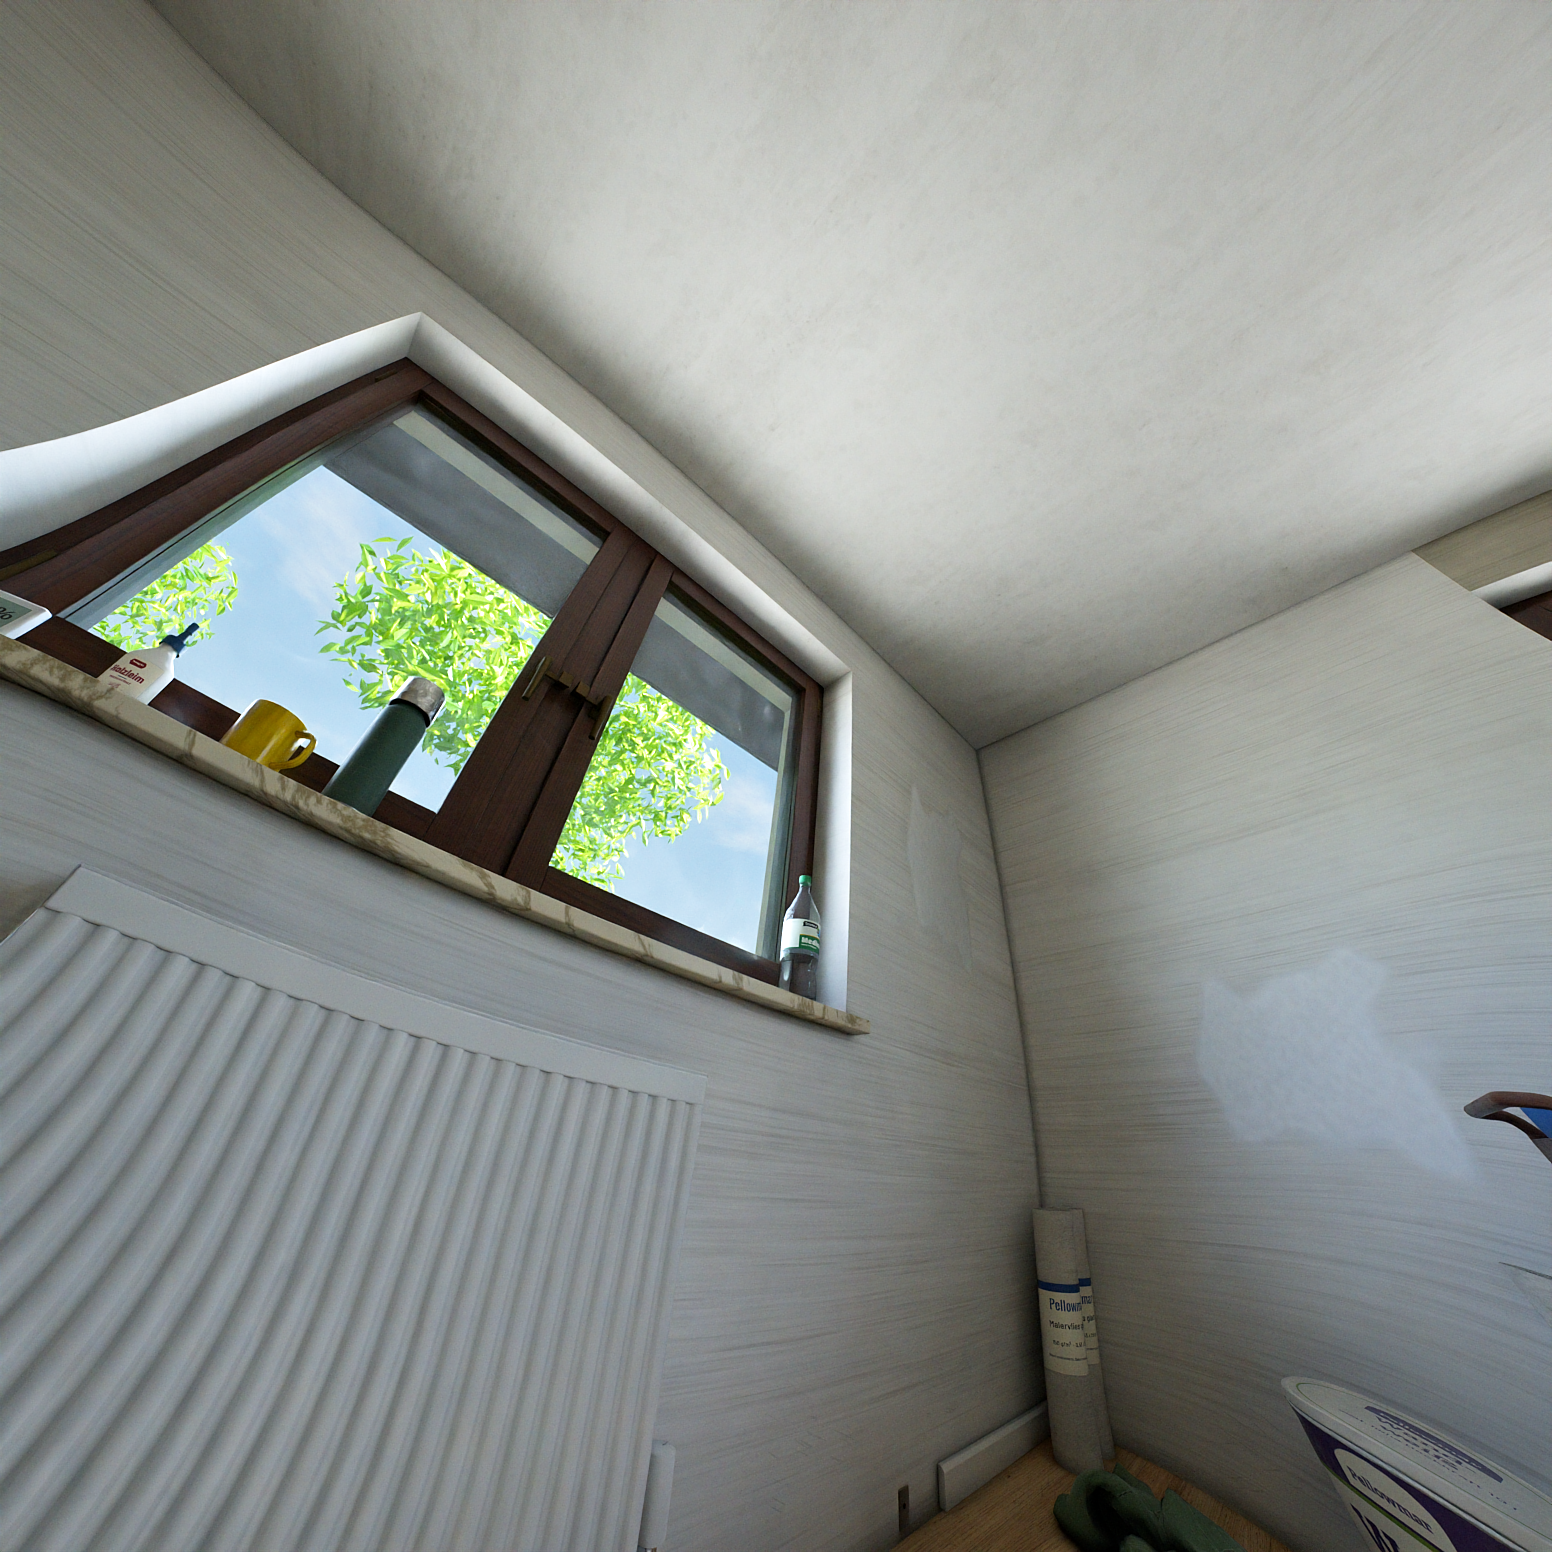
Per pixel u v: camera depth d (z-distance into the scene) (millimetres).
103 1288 307
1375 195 884
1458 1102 895
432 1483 372
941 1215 1101
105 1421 295
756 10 808
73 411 549
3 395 511
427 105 940
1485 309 984
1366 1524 677
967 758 2411
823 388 1408
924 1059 1292
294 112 962
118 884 394
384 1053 503
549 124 961
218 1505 309
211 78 916
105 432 575
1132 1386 1024
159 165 758
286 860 579
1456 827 1085
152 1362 311
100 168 691
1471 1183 842
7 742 421
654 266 1200
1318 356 1099
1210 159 878
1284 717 1545
